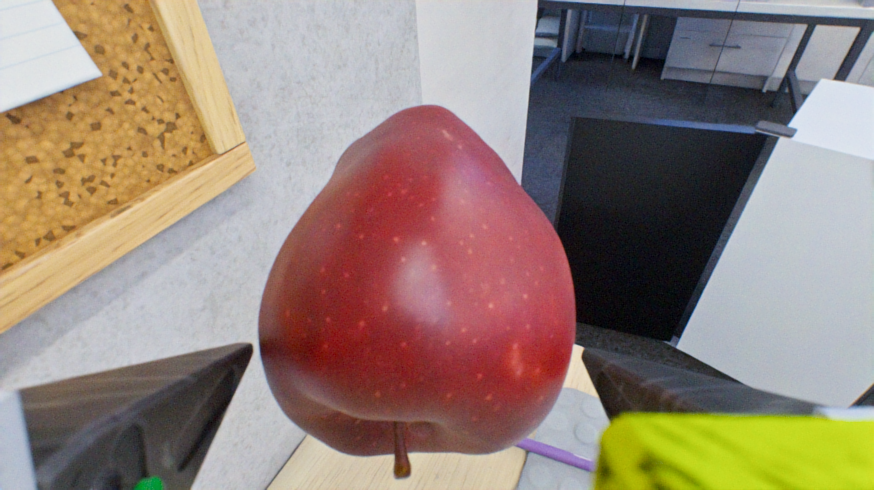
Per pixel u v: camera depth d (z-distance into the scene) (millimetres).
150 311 251
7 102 160
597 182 1106
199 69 221
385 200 85
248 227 298
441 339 76
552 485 384
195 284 272
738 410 67
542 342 88
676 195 1062
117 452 58
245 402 342
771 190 963
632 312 1335
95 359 231
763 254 1041
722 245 1715
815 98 1038
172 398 69
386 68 390
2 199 172
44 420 54
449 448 106
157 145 218
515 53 745
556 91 2939
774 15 1706
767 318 1112
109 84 193
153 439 65
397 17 385
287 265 92
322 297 80
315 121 328
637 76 3086
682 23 2765
